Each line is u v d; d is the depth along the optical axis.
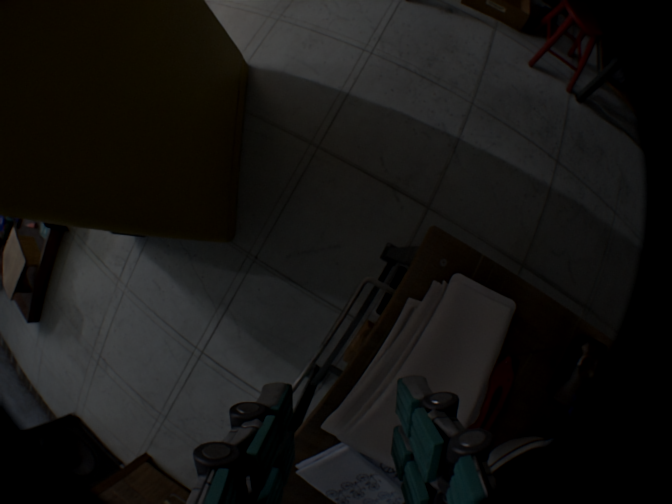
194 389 1.271
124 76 0.658
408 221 1.206
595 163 1.019
